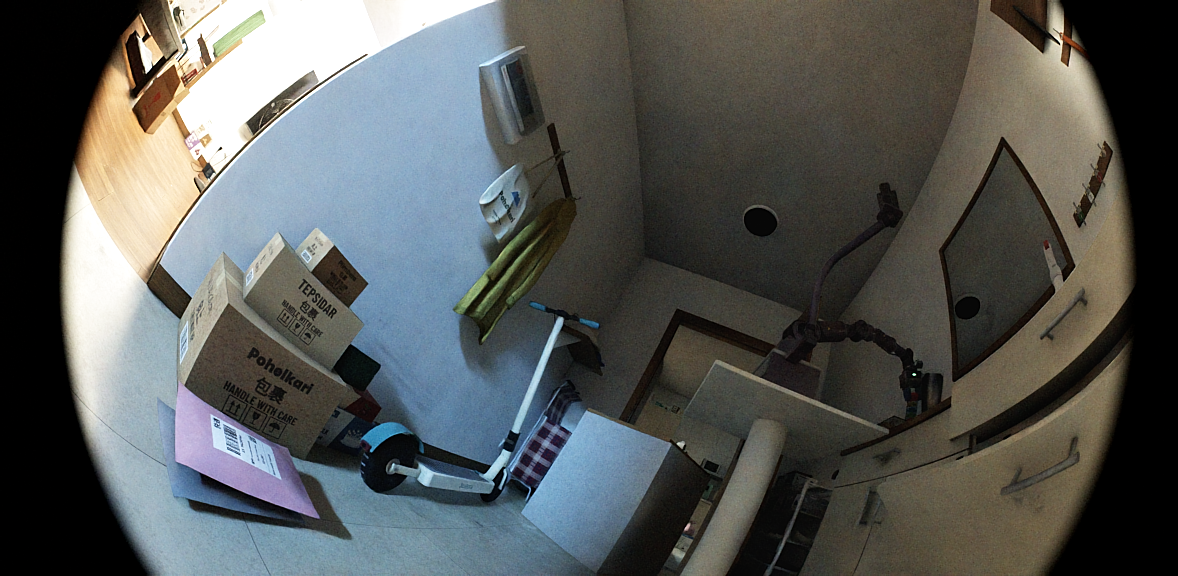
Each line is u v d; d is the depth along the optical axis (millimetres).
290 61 1960
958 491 193
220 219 458
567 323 2482
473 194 1307
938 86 918
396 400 1234
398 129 897
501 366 1894
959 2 461
